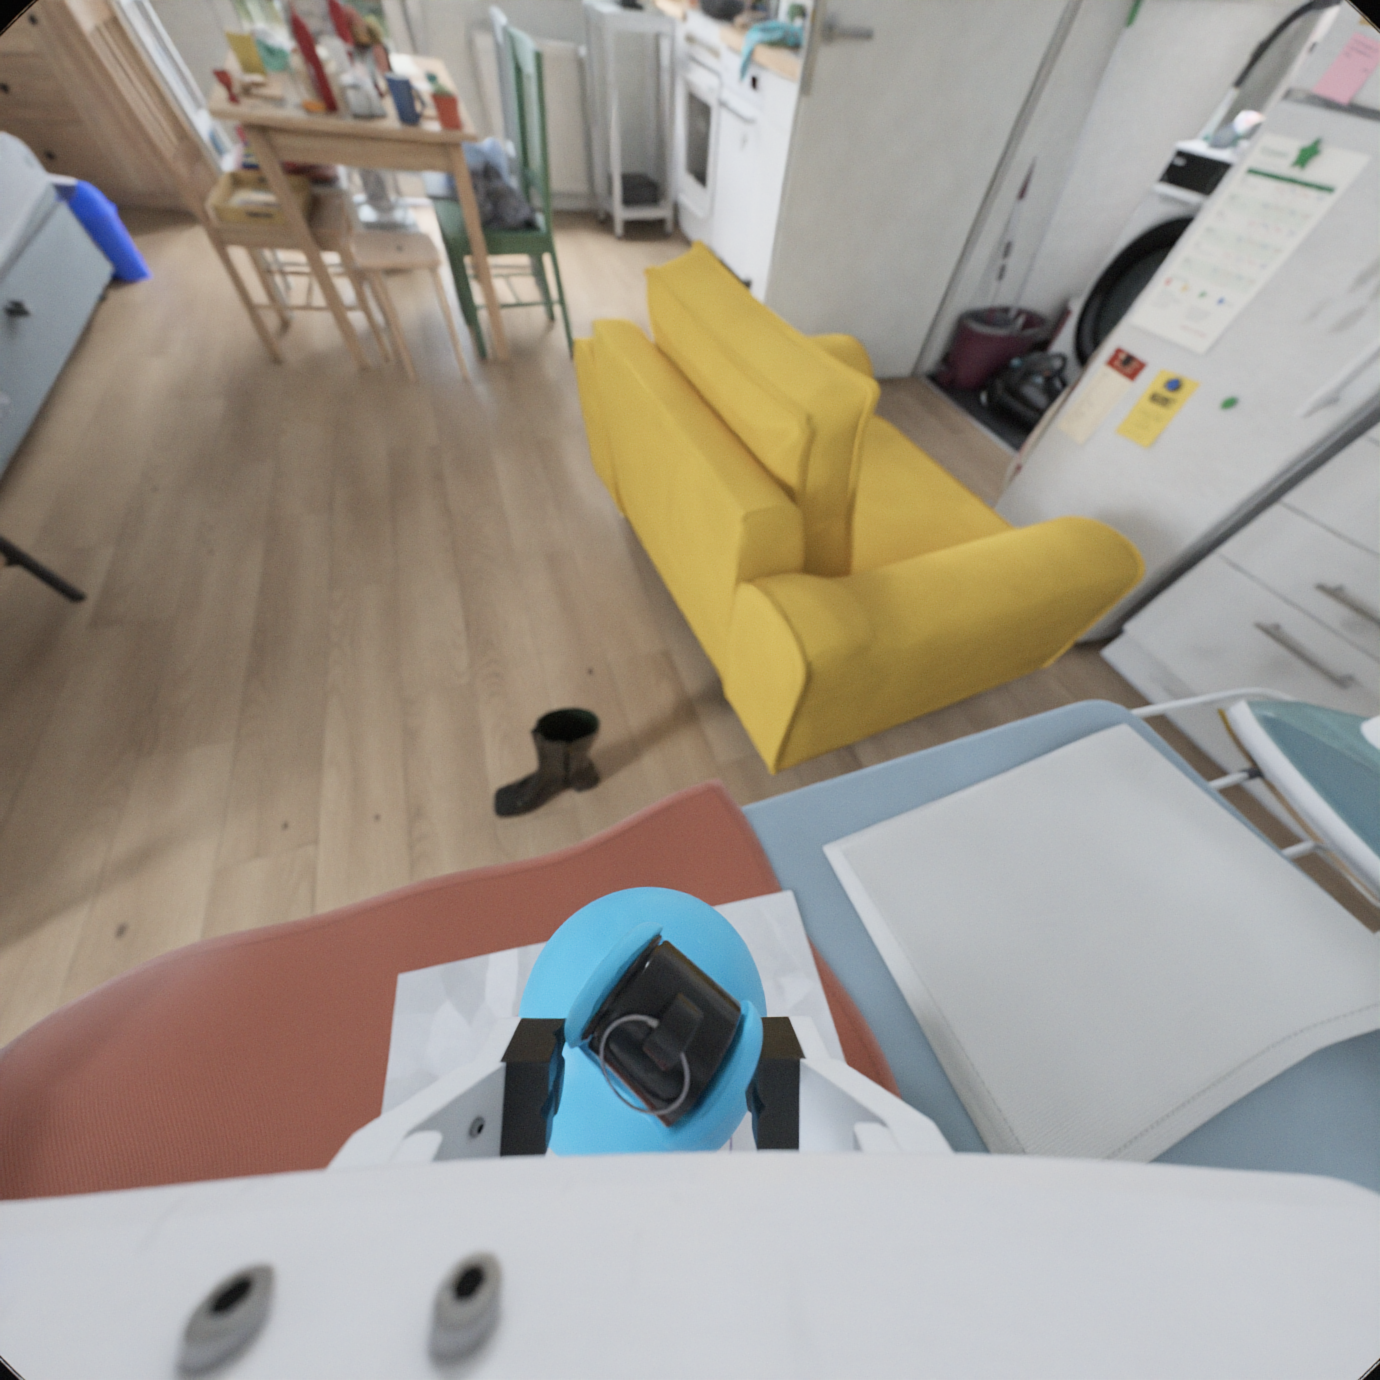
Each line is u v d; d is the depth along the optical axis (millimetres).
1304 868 1340
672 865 339
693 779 1354
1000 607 1048
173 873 1145
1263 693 475
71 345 2172
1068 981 313
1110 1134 274
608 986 96
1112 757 394
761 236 2848
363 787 1279
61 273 2253
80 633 1481
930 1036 293
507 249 2316
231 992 283
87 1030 276
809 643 857
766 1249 57
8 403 1829
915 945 317
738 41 2651
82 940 1071
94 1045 270
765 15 2934
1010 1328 52
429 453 2094
